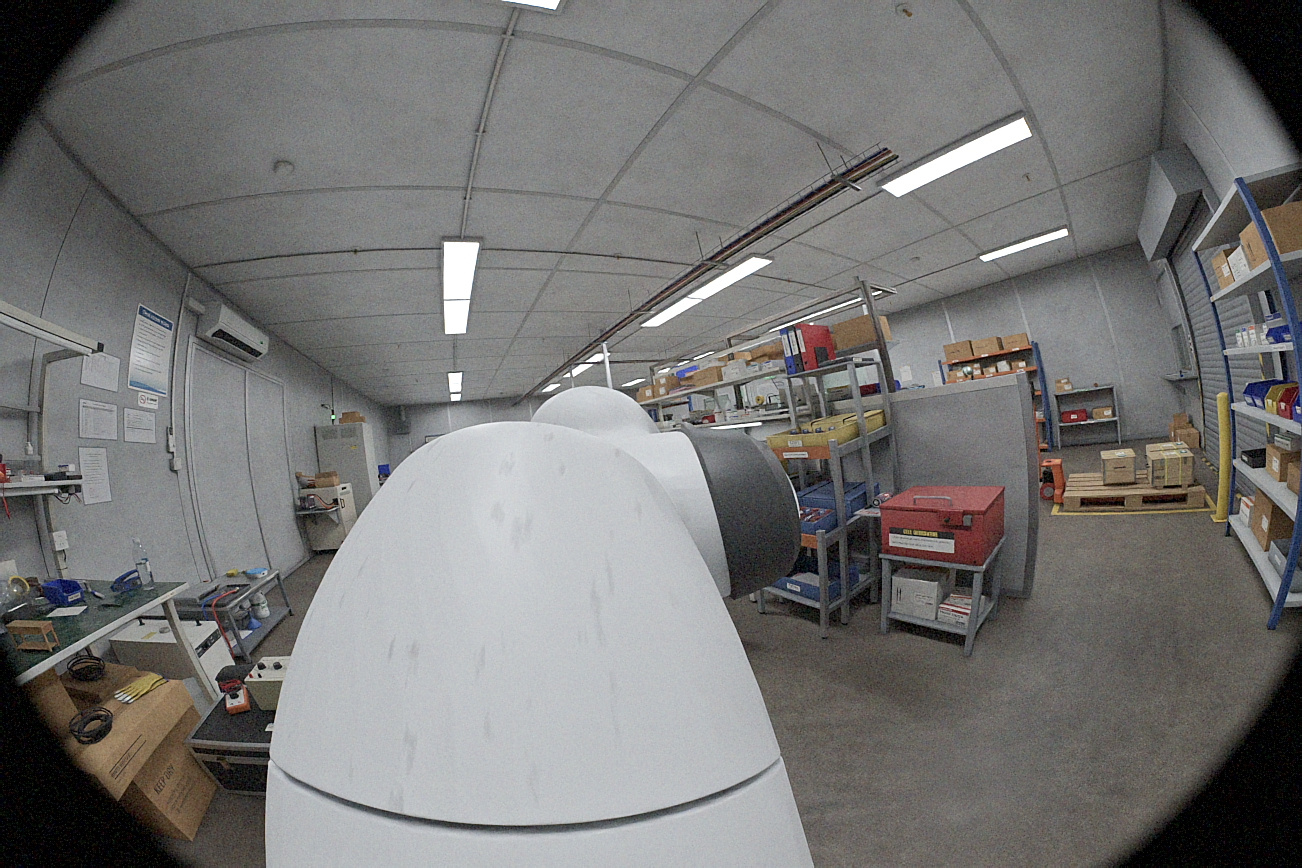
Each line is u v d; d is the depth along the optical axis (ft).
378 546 0.181
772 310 18.087
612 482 0.274
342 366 16.460
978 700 2.432
